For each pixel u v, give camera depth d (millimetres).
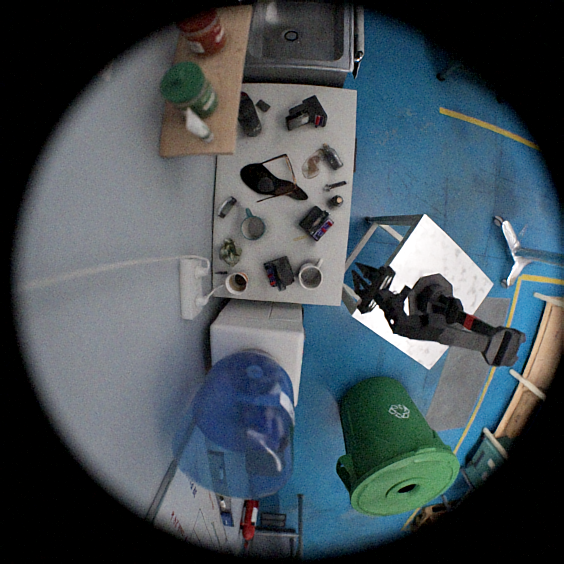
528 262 1519
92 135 268
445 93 1366
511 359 481
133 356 437
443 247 866
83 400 285
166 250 565
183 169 598
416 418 1349
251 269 919
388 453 1112
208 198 821
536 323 1741
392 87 1385
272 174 833
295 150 822
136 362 447
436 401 1917
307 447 2051
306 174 840
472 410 1955
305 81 769
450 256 872
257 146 821
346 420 1630
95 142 278
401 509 1144
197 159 678
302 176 842
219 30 349
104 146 300
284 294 937
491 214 1552
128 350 420
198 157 683
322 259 838
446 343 520
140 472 408
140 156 402
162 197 515
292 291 934
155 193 482
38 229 209
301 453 2073
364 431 1388
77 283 287
